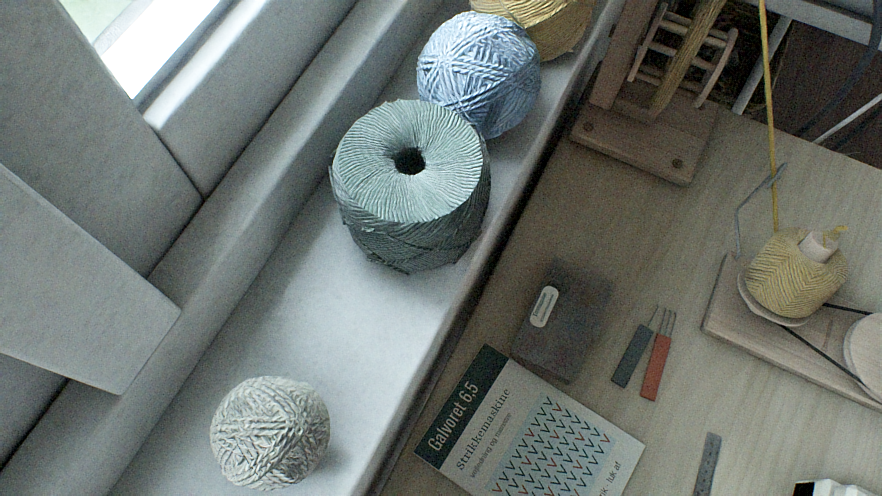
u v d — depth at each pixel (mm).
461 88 358
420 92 384
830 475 654
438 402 676
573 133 805
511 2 390
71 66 223
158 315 288
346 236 383
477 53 354
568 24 407
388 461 698
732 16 1730
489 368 687
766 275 635
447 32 363
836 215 784
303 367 348
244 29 309
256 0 316
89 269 231
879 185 804
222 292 337
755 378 695
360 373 348
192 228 328
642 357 702
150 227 305
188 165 313
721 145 824
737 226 725
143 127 271
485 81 356
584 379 690
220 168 340
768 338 696
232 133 336
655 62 1817
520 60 361
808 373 682
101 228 274
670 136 804
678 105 825
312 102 363
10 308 204
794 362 685
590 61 898
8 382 262
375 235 327
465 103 361
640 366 698
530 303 726
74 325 237
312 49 377
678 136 804
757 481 650
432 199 318
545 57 429
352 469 327
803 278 605
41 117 221
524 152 411
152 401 317
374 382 346
